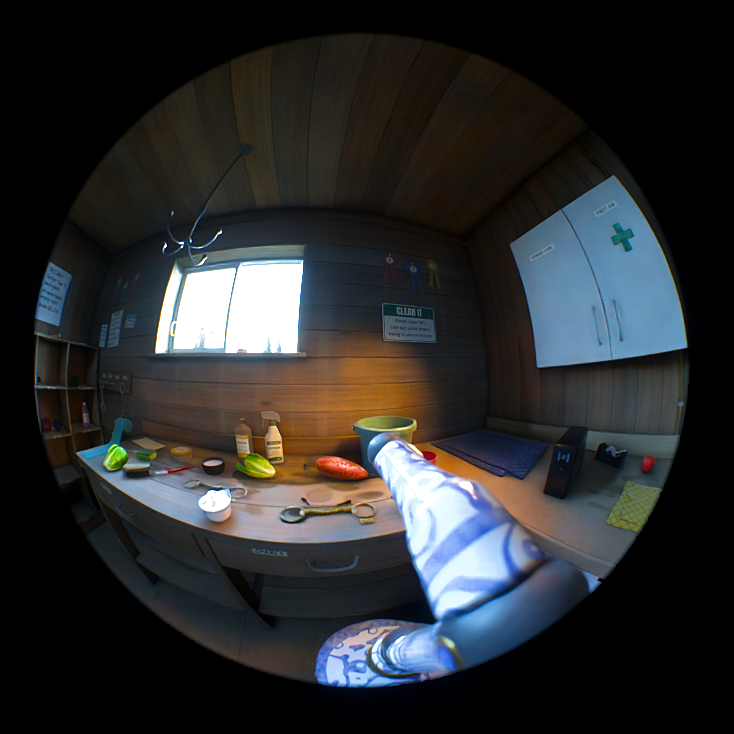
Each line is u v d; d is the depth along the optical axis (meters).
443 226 1.164
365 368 0.978
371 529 0.352
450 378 1.081
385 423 0.862
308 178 0.759
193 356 0.753
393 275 1.071
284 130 0.407
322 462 0.624
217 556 0.247
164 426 0.675
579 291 0.367
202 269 0.947
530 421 0.772
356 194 0.919
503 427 0.948
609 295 0.238
